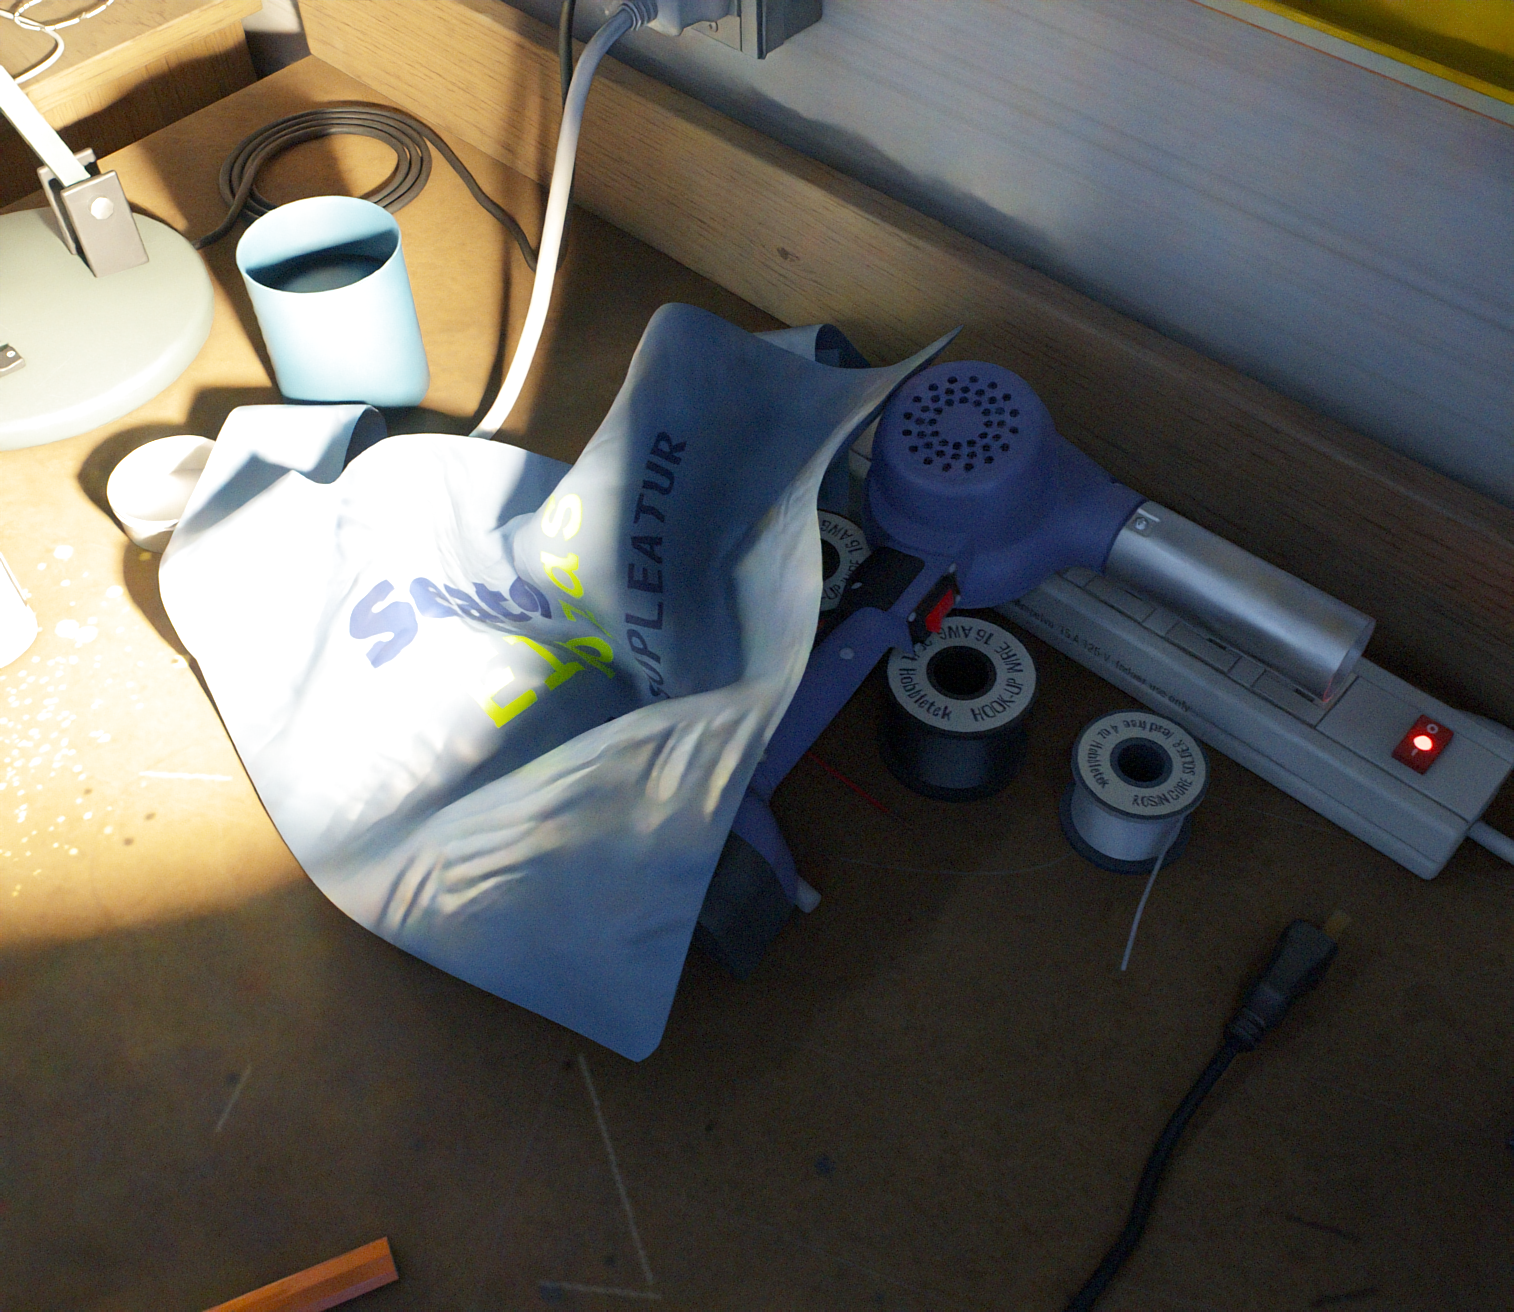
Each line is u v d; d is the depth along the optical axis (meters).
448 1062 0.561
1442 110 0.548
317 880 0.606
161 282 0.815
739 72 0.783
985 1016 0.571
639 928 0.524
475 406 0.782
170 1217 0.527
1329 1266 0.513
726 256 0.820
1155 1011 0.571
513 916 0.544
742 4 0.687
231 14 1.048
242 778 0.640
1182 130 0.626
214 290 0.842
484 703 0.629
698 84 0.809
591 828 0.539
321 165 0.915
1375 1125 0.543
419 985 0.581
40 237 0.835
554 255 0.708
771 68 0.765
